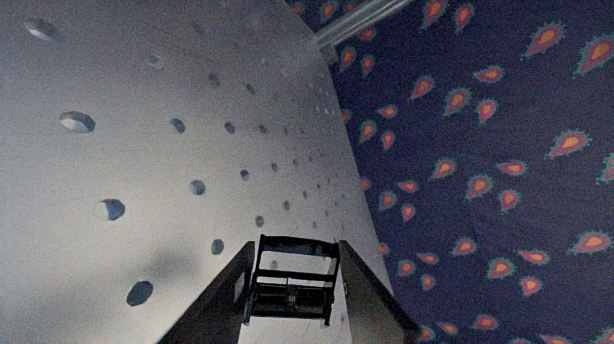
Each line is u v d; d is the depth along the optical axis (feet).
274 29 1.078
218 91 0.633
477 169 1.491
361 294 0.243
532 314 1.504
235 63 0.736
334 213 1.195
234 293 0.253
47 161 0.307
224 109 0.637
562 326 1.440
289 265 0.732
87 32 0.386
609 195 1.229
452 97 1.480
